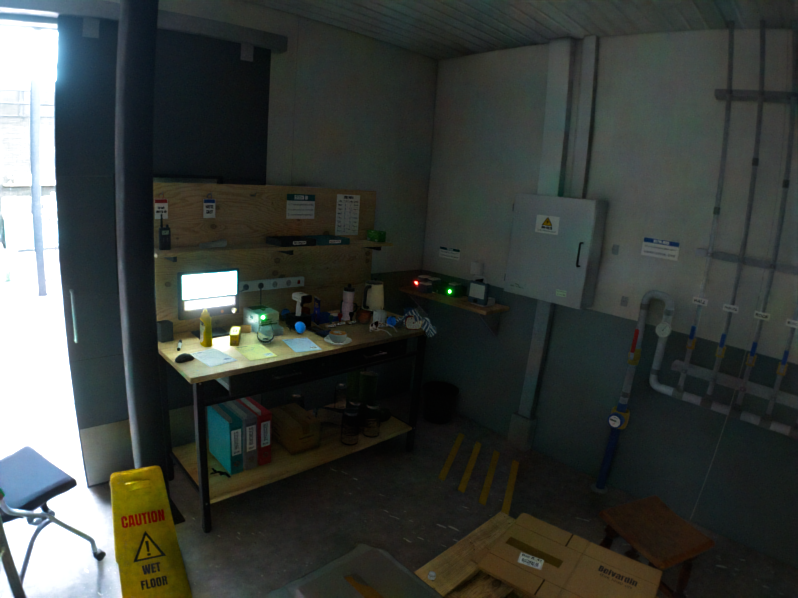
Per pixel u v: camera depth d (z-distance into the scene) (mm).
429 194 3788
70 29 1941
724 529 2237
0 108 10132
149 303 2062
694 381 2368
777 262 1940
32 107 6023
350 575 1284
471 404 3696
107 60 2089
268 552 2211
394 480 2876
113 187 2269
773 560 1981
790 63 1730
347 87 3076
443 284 3721
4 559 1040
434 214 3774
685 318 2383
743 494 2155
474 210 3465
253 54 2546
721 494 2257
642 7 1981
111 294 2394
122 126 1814
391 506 2621
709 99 2104
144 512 1790
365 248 3323
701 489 2352
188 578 1995
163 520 1824
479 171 3382
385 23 2785
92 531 2211
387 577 1284
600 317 2799
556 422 3115
